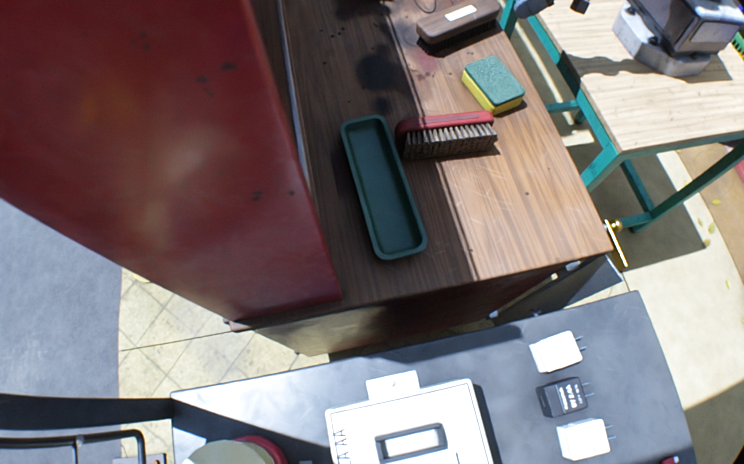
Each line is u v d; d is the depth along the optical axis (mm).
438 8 718
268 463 366
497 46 674
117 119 139
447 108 617
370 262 514
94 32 105
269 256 302
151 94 132
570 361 413
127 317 1247
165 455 1073
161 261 268
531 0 569
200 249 263
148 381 1162
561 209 539
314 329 661
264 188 208
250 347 1203
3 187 155
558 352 417
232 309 429
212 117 151
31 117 126
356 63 661
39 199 171
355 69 656
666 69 730
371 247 522
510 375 433
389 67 655
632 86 727
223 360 1187
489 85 594
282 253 302
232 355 1193
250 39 122
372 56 667
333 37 690
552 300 732
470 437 347
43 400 240
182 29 112
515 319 931
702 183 981
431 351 447
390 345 1196
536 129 597
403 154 562
